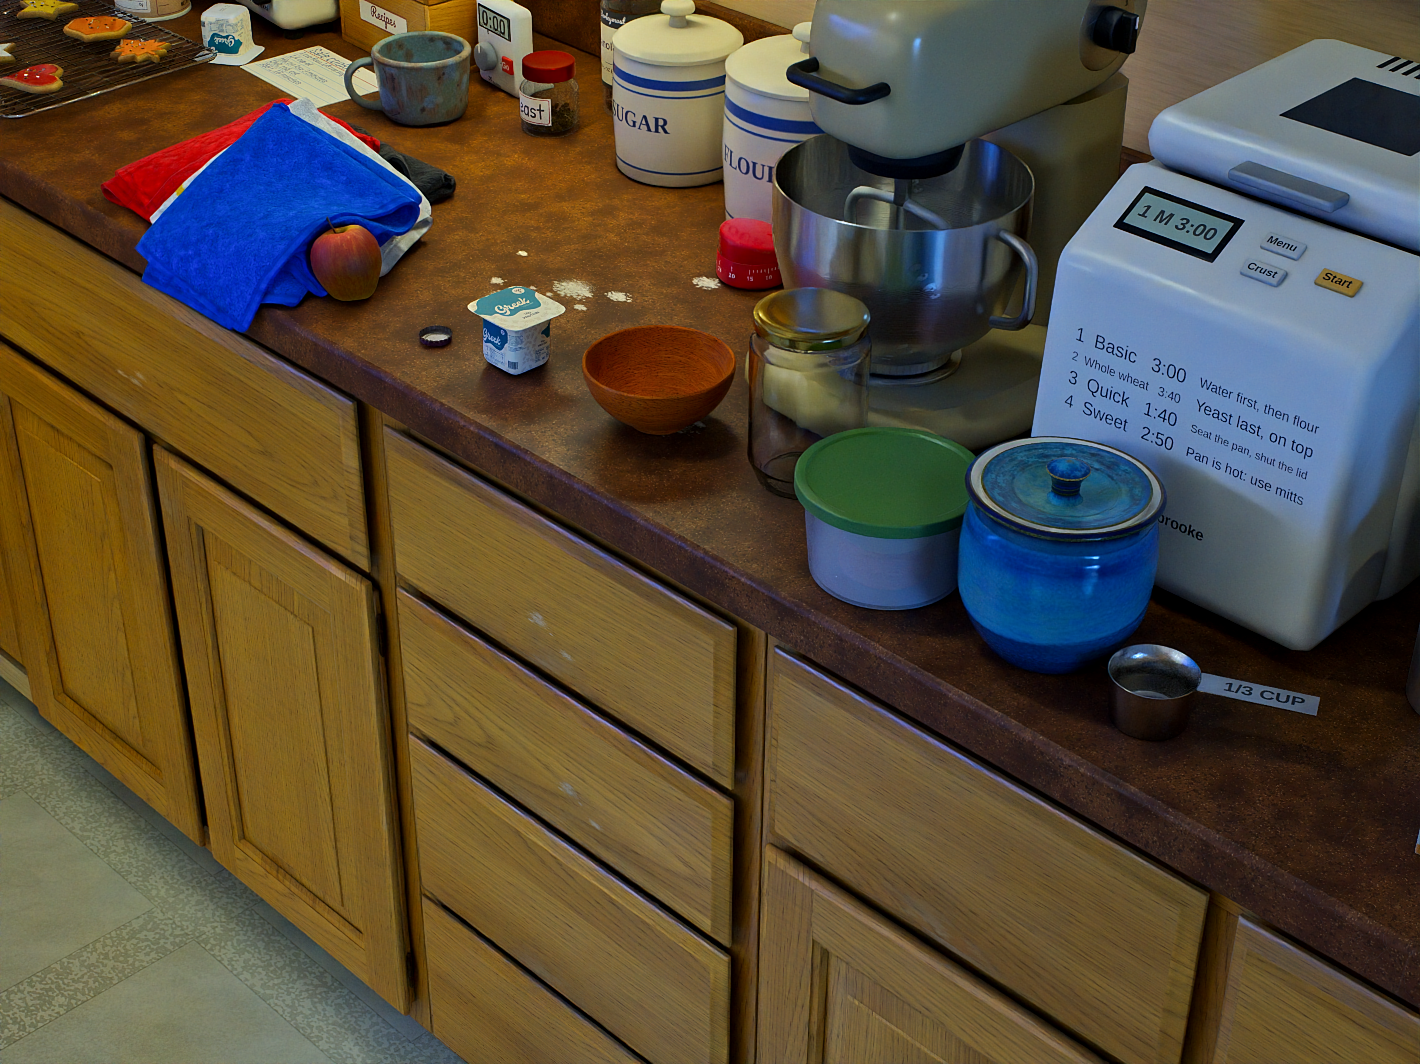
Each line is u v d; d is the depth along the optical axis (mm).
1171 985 1439
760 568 1585
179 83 2357
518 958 2065
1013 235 1639
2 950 2554
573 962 1993
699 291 1955
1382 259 1414
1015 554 1413
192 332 2055
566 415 1767
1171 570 1524
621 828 1847
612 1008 1974
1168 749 1414
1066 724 1435
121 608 2420
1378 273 1409
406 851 2193
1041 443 1488
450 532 1862
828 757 1606
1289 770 1397
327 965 2538
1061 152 1753
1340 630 1527
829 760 1606
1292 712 1448
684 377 1780
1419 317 1395
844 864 1642
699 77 2080
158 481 2227
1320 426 1407
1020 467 1467
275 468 2040
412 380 1813
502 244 2031
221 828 2447
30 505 2511
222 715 2342
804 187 1775
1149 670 1453
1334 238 1436
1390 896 1299
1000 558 1421
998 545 1421
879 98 1580
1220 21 1869
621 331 1773
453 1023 2216
